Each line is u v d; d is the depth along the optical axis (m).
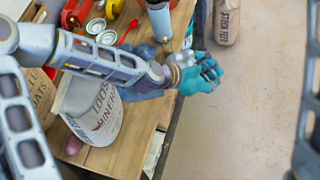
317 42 0.299
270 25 2.338
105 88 0.852
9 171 0.487
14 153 0.436
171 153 1.910
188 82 0.925
